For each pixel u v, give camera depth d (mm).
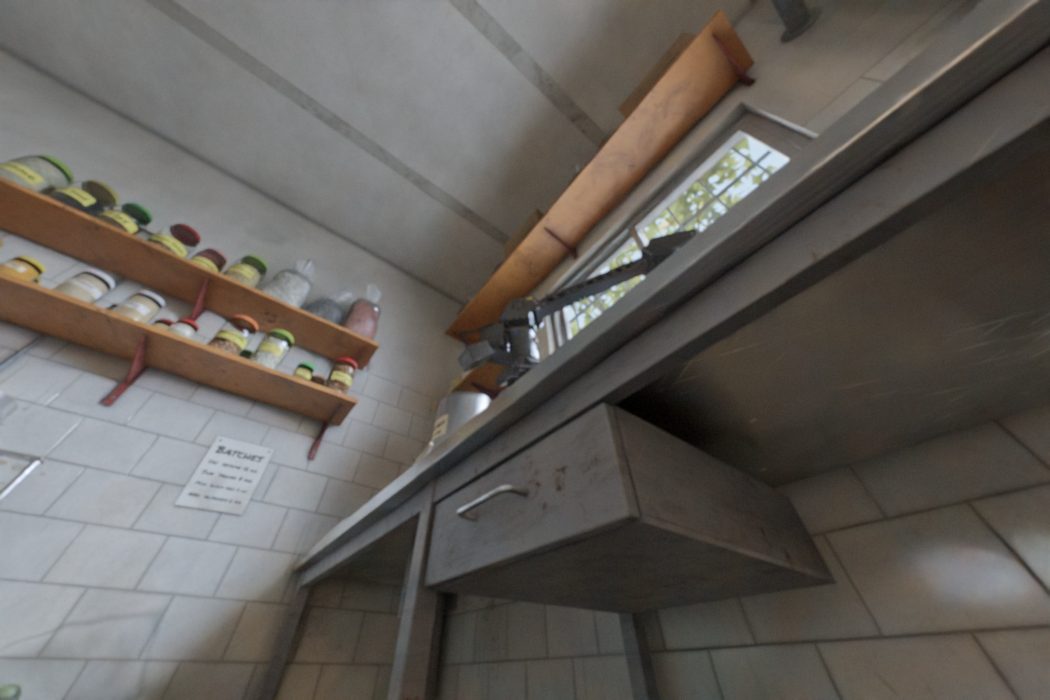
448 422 1455
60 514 1009
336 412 1550
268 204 2168
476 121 1916
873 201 262
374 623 1312
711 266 338
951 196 240
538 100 1848
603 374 422
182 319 1302
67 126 1668
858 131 260
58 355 1197
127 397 1245
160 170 1840
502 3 1583
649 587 550
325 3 1580
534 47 1693
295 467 1444
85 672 893
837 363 442
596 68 1752
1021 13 211
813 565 516
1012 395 494
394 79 1781
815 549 559
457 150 2020
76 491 1052
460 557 506
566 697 896
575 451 410
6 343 1137
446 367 2316
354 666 1210
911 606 530
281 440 1469
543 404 497
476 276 2648
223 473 1285
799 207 296
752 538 443
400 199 2223
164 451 1224
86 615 941
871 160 269
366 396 1832
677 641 754
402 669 485
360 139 1973
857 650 553
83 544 1004
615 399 412
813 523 660
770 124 1248
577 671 902
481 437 572
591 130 1946
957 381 470
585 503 365
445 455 617
